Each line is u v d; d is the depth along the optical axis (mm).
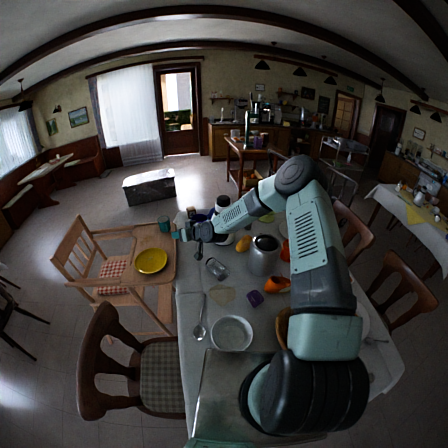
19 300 1249
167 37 1982
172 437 641
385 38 801
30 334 1005
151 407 523
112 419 672
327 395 118
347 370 138
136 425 674
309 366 152
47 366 838
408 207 1272
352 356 146
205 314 638
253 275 773
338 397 113
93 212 2588
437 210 1128
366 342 468
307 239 250
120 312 1353
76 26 847
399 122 5040
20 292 1331
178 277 772
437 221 1039
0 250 1832
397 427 364
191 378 454
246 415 206
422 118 2075
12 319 1052
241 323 573
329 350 154
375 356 420
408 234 2018
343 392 115
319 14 932
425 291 531
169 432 668
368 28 795
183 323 608
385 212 2508
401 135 2888
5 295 761
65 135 3366
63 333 1110
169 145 4451
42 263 1713
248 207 454
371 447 342
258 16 1195
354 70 2575
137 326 1269
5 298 756
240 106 3476
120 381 908
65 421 542
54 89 2535
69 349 1014
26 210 2586
